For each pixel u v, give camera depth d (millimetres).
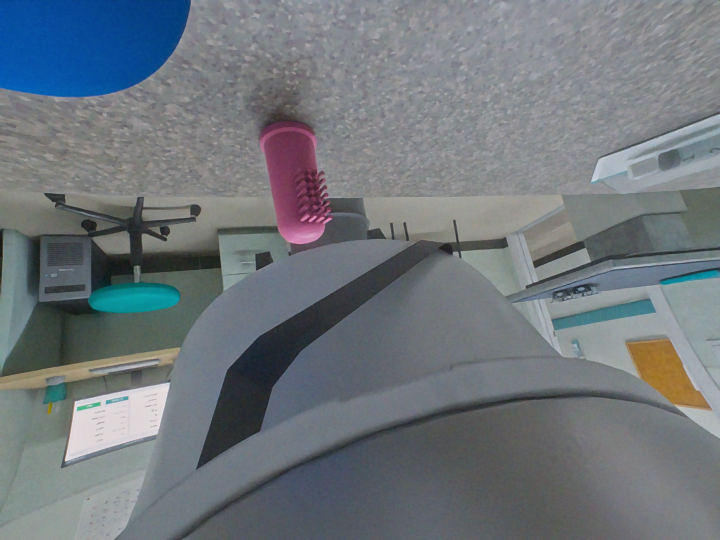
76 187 178
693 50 174
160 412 2243
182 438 52
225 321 66
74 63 54
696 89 202
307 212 143
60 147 154
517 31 137
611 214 1862
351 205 1969
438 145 196
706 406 3586
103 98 133
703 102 215
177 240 2380
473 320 58
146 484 52
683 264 1561
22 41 51
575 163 249
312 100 148
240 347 58
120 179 176
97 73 56
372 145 184
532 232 3701
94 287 2107
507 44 141
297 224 148
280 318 60
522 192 279
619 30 150
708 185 350
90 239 2124
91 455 2093
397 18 121
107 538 2165
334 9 115
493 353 51
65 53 53
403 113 166
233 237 2287
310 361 51
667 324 2465
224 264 2221
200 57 122
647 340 3856
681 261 1511
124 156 162
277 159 155
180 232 2278
